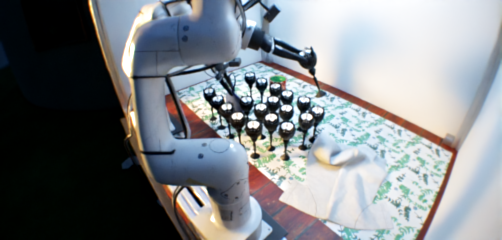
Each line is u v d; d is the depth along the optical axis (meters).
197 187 0.626
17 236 1.124
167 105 1.085
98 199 1.540
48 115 2.635
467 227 0.244
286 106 0.768
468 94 0.653
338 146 0.739
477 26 0.543
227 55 0.320
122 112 2.610
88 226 1.330
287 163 0.747
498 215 0.167
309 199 0.620
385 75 0.922
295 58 0.551
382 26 0.842
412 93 0.848
